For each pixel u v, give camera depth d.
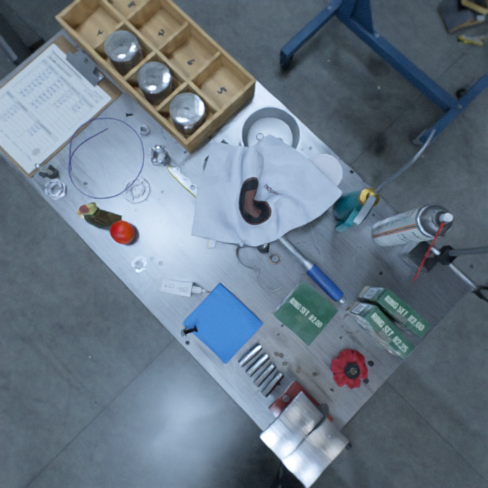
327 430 0.614
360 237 0.747
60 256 1.630
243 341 0.706
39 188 0.766
